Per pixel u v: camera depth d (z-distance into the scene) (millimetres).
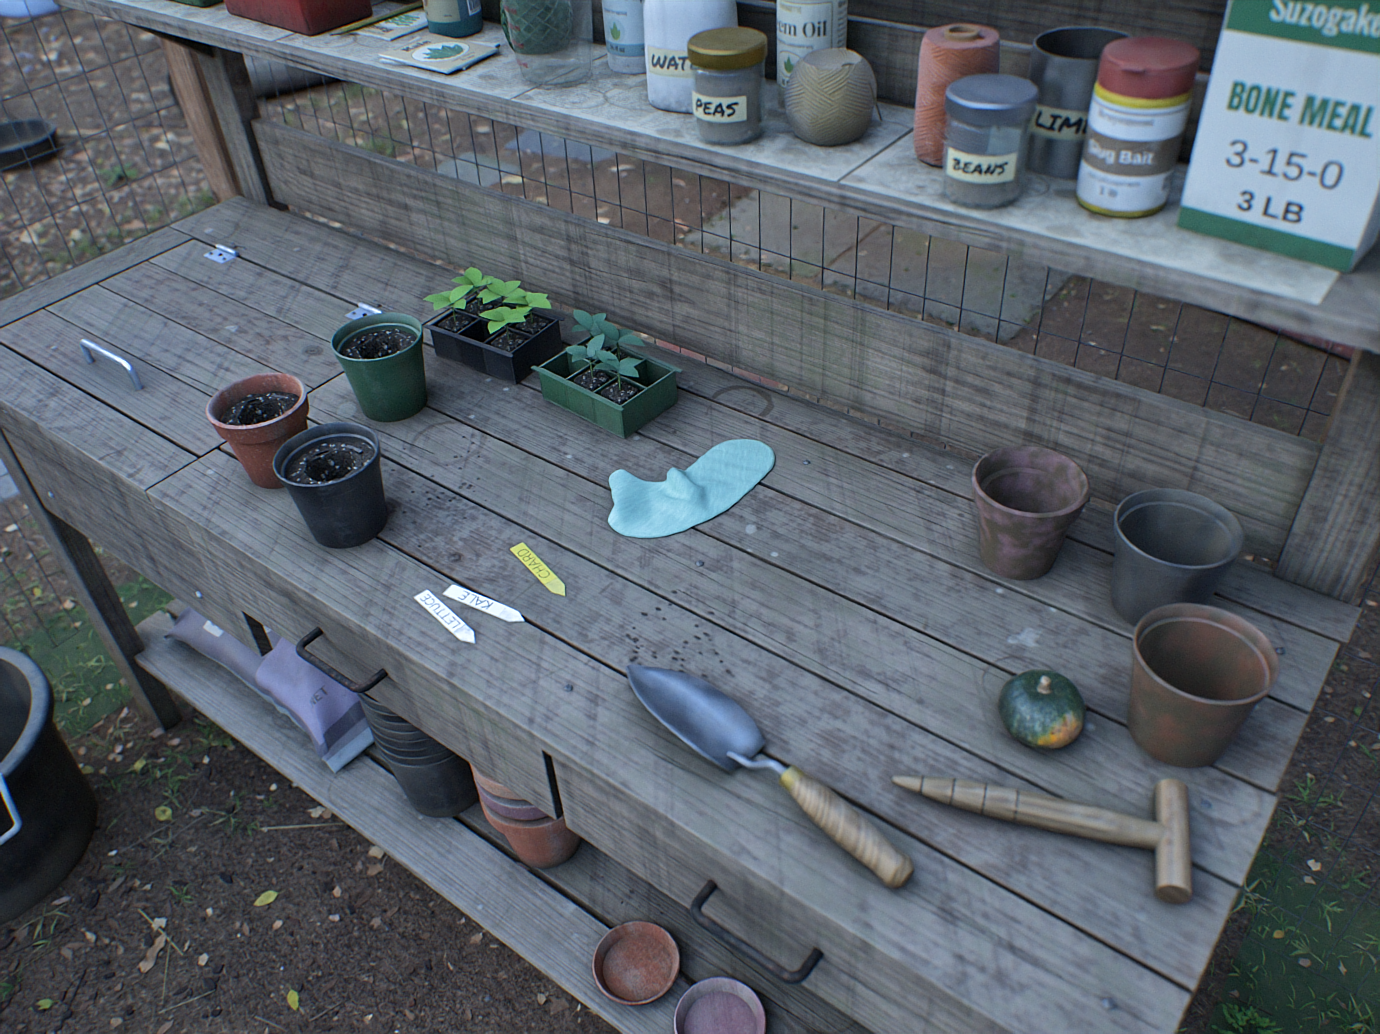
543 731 1024
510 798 1508
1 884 1825
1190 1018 1644
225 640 1918
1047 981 822
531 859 1645
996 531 1105
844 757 984
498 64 1271
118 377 1529
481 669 1086
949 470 1278
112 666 2303
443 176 1634
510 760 1137
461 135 4379
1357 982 1671
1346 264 819
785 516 1234
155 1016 1734
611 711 1038
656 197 3859
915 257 3430
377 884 1889
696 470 1300
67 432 1433
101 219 3969
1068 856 899
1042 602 1119
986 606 1114
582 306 1584
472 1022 1700
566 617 1133
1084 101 924
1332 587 1094
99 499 1589
